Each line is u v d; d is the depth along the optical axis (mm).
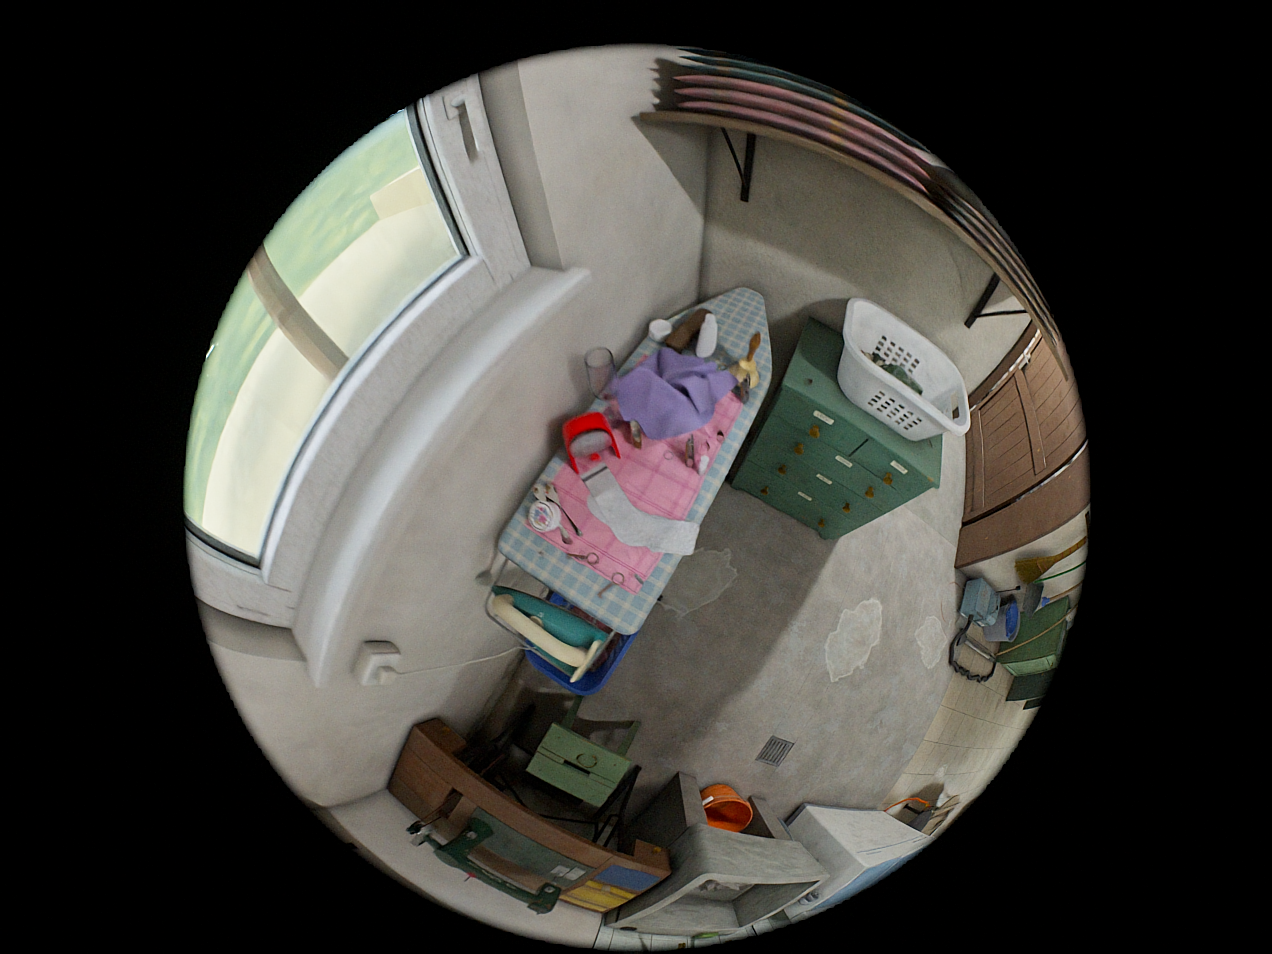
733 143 468
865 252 578
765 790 1112
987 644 1154
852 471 947
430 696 719
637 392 787
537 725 1300
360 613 401
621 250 577
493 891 319
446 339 434
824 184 459
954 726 997
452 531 581
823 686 1285
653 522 691
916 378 756
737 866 444
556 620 598
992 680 1026
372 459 383
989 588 1120
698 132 434
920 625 1313
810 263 735
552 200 347
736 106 218
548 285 471
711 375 792
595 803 811
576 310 583
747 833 845
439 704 787
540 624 583
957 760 840
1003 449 1125
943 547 1441
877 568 1451
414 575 517
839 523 1262
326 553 339
